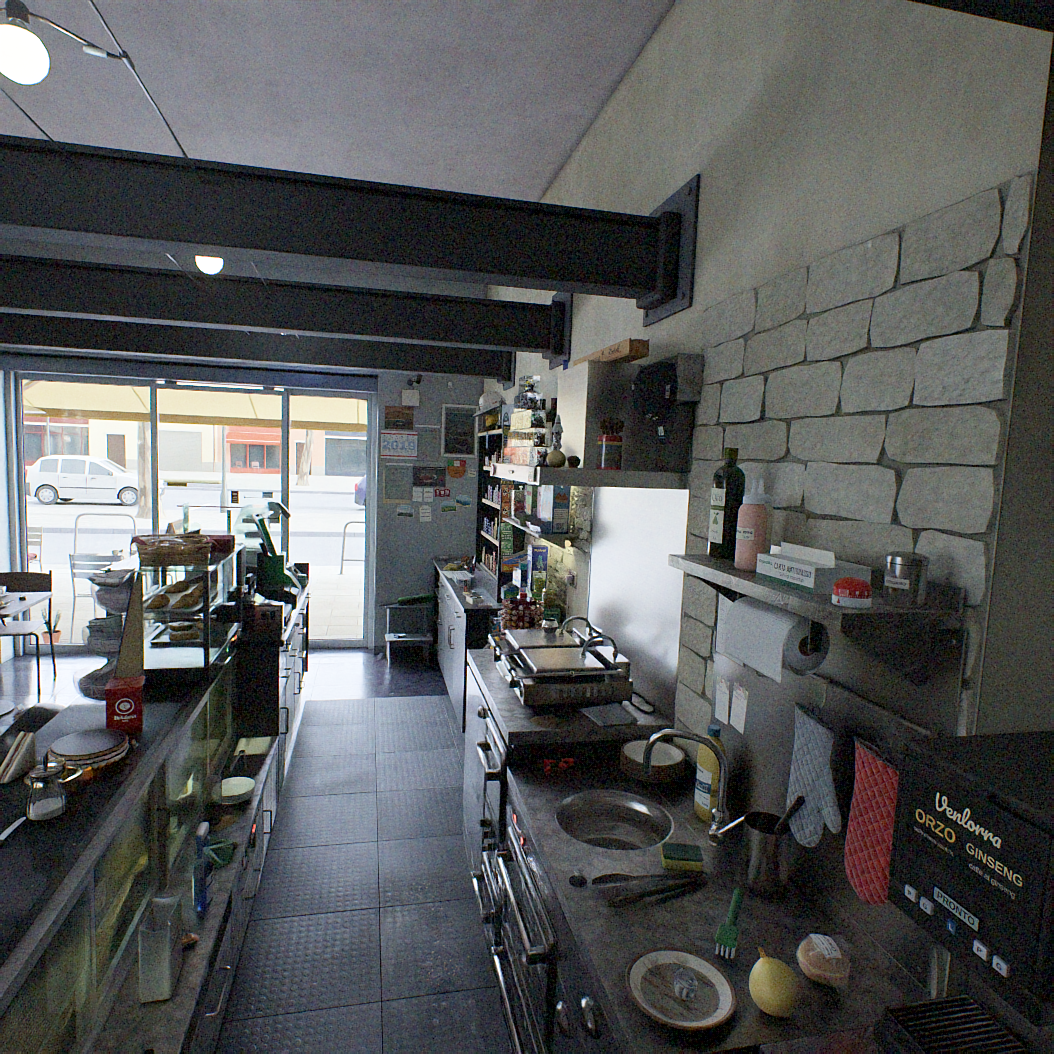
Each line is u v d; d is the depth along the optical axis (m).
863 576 1.324
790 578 1.364
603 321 3.102
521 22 2.562
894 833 1.089
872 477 1.409
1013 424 1.127
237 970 2.467
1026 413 1.130
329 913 2.791
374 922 2.748
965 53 1.223
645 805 2.013
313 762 4.132
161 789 2.163
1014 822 0.889
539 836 1.795
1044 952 0.848
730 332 1.995
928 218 1.291
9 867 1.493
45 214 1.920
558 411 2.765
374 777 3.973
